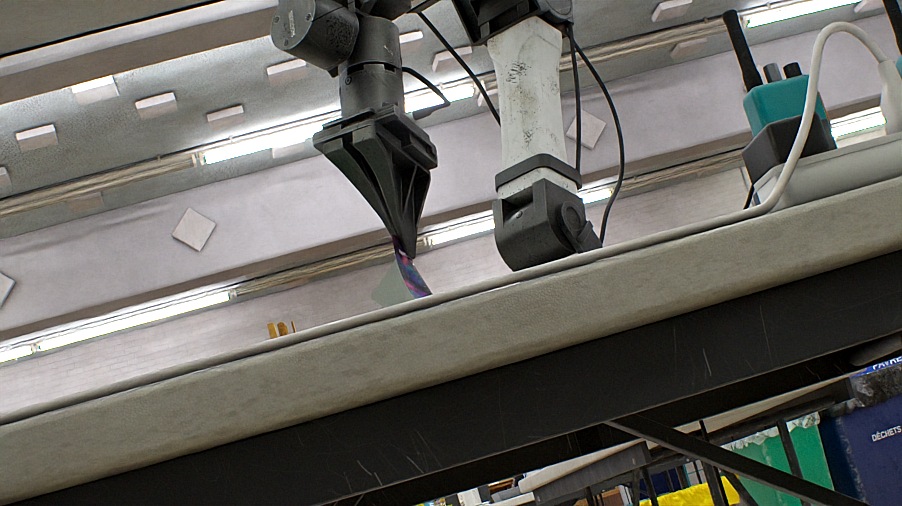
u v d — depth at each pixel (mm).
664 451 3446
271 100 11209
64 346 17663
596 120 13281
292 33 1238
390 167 1236
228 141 11869
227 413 880
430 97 12005
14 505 887
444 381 927
